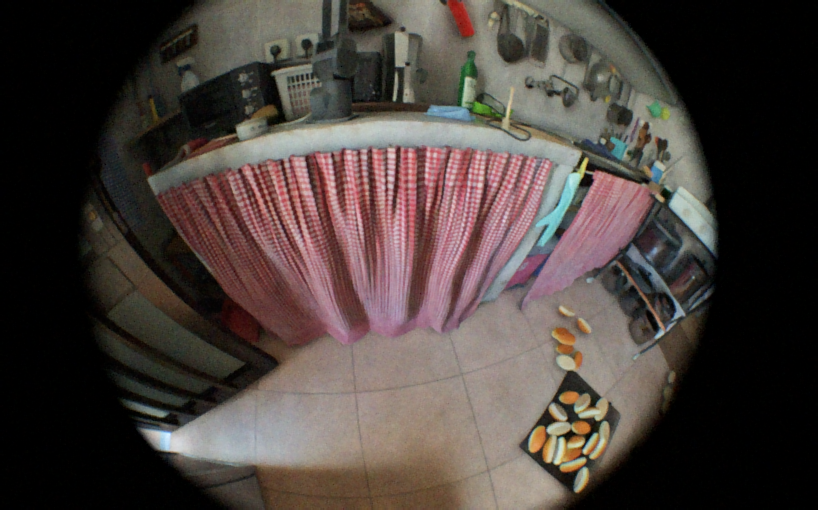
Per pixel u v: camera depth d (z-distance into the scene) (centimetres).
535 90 66.3
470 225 46.7
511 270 80.5
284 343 78.7
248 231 41.4
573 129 81.1
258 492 24.5
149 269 21.0
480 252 61.5
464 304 79.2
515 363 73.4
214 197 32.9
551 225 59.3
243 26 31.8
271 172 32.8
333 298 58.8
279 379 65.8
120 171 27.8
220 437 38.3
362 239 47.5
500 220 51.1
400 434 54.1
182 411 31.1
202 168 29.9
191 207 32.5
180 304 29.1
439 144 38.1
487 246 58.8
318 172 34.8
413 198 40.7
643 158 69.0
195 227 35.3
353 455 46.6
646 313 61.9
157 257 57.1
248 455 37.0
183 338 33.0
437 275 62.7
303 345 79.3
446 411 60.7
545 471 32.6
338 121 35.0
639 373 49.1
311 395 63.1
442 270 59.3
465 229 47.9
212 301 86.3
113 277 13.5
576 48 40.7
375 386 68.7
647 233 63.7
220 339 41.8
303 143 33.3
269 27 36.2
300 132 31.6
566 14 28.0
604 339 73.0
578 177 45.6
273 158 33.8
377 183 39.6
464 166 38.4
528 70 59.2
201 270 92.3
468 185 41.5
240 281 51.6
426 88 66.1
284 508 23.1
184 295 31.2
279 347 76.8
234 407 51.1
